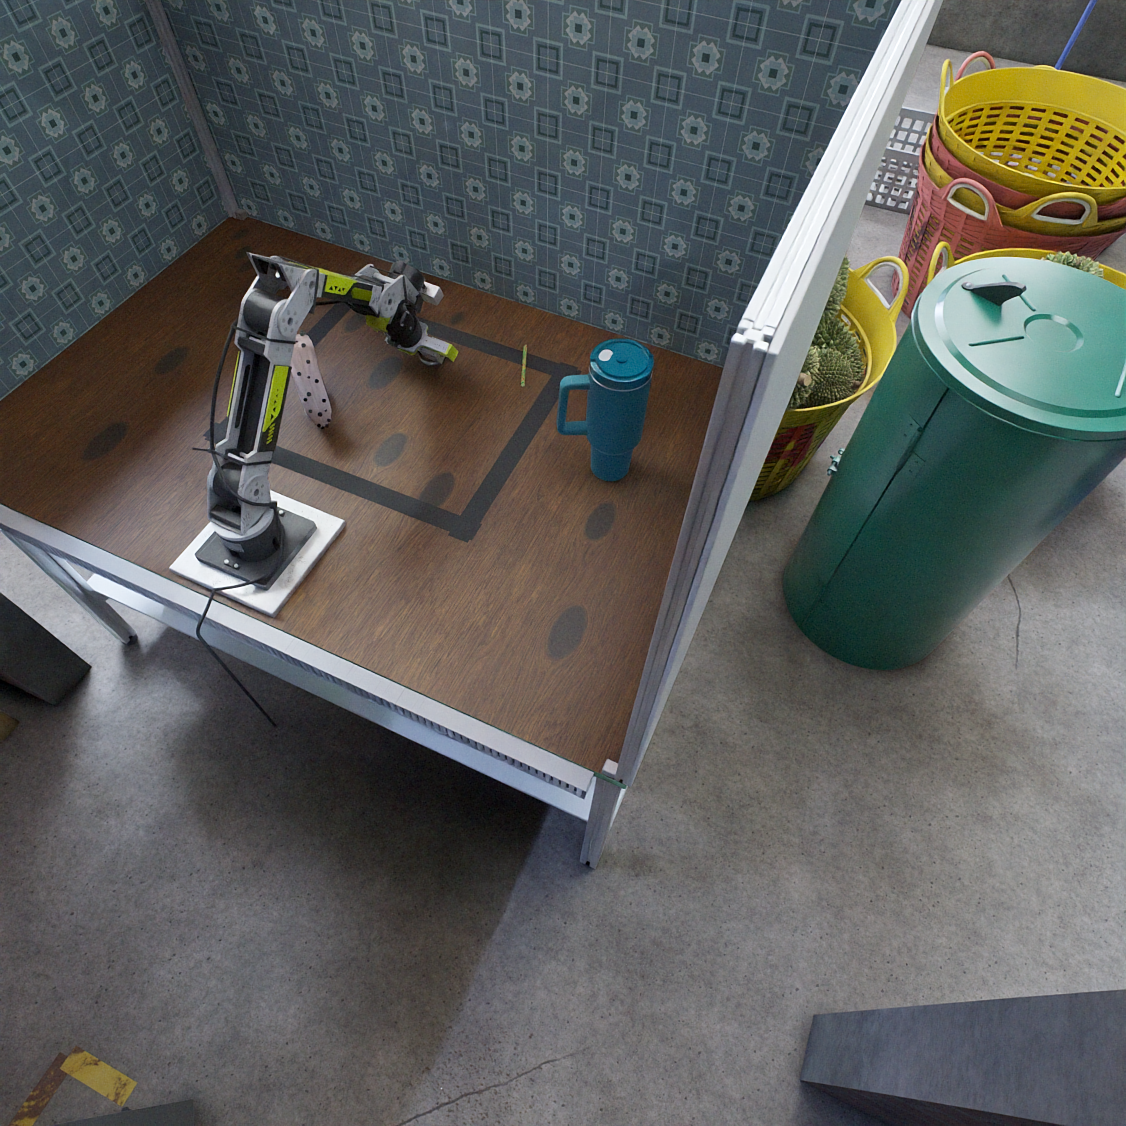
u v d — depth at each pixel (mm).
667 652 694
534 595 1218
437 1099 1423
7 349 1399
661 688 759
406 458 1369
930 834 1716
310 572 1231
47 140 1332
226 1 1352
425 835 1687
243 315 1046
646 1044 1479
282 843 1669
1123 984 1561
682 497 1336
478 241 1533
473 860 1660
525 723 1099
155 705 1838
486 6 1168
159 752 1774
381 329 1311
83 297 1499
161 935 1563
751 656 1953
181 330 1543
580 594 1221
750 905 1624
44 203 1365
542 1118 1411
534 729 1094
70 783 1729
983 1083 867
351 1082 1434
